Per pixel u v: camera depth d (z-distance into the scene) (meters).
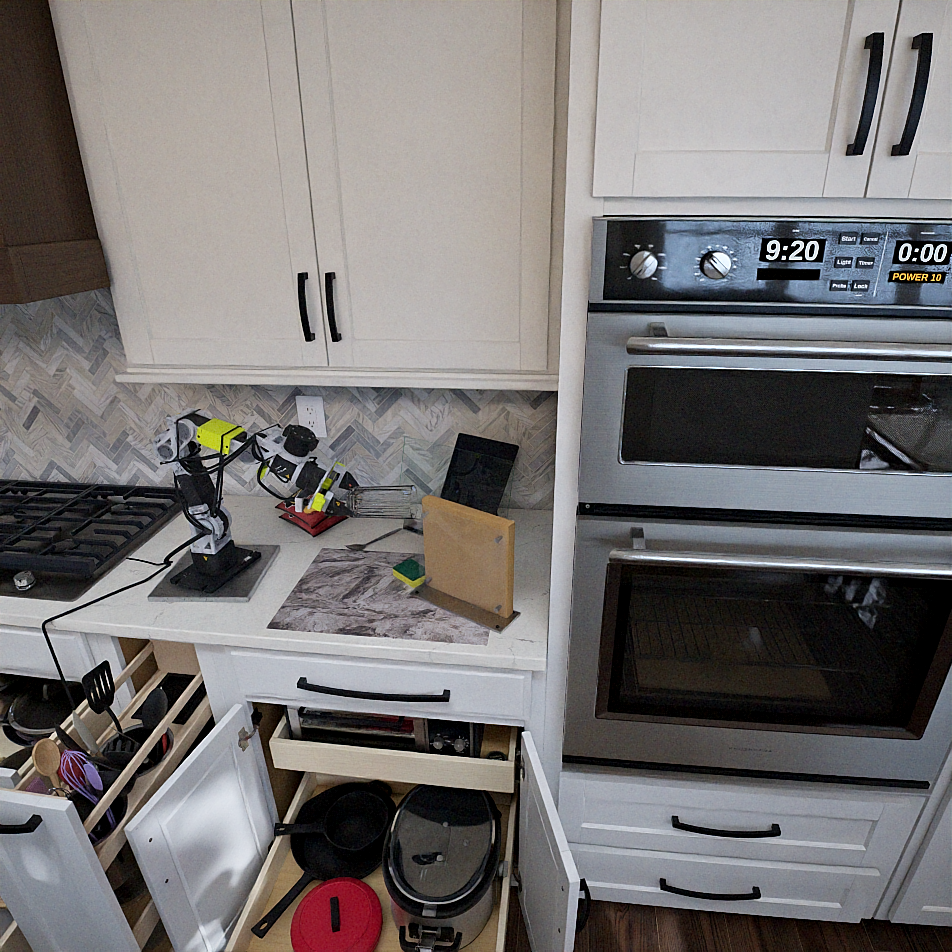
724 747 1.232
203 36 1.130
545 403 1.661
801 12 0.768
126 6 1.123
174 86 1.171
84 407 1.845
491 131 1.139
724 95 0.817
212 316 1.354
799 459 0.980
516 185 1.172
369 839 1.594
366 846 1.505
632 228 0.871
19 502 1.859
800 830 1.355
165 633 1.307
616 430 0.990
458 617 1.330
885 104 0.789
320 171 1.196
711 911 1.609
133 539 1.607
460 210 1.203
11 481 1.896
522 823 1.391
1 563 1.481
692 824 1.387
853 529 1.020
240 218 1.260
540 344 1.282
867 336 0.884
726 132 0.835
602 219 0.866
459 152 1.161
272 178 1.221
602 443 1.002
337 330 1.323
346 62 1.121
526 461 1.737
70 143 1.231
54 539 1.645
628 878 1.492
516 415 1.685
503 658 1.218
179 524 1.736
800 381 0.943
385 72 1.120
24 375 1.826
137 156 1.234
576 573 1.108
